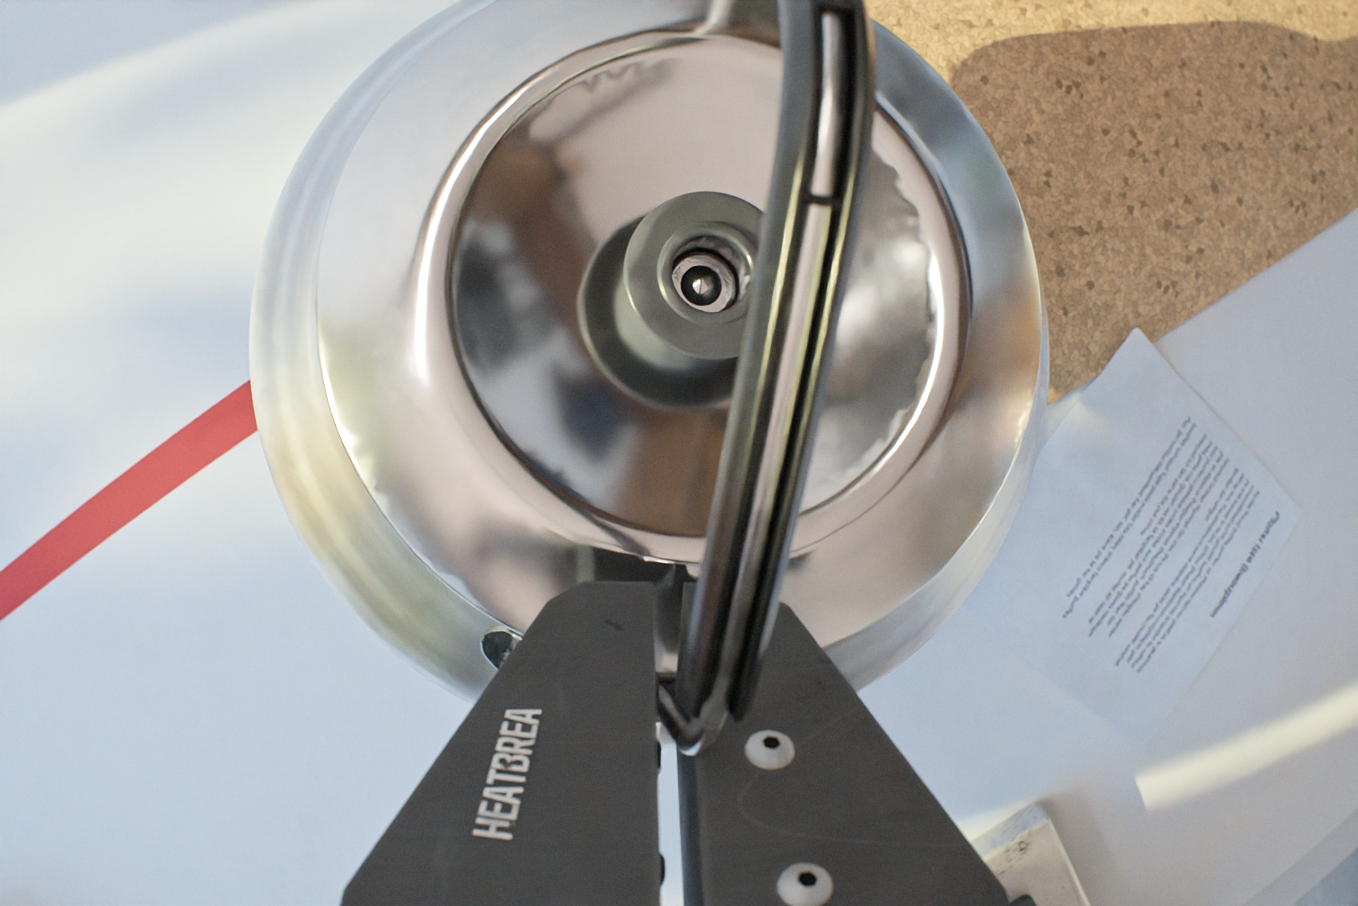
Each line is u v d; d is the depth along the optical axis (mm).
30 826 348
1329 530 334
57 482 329
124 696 339
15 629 336
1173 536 332
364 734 340
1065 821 347
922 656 338
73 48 309
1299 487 331
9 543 332
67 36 309
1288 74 307
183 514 331
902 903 95
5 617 336
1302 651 340
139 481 329
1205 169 312
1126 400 326
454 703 339
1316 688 342
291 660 337
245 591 334
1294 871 357
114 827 347
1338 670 341
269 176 317
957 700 340
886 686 339
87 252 319
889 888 96
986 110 311
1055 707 341
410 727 340
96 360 324
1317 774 347
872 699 339
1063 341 320
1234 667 340
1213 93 309
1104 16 306
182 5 309
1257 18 304
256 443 328
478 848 100
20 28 308
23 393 325
